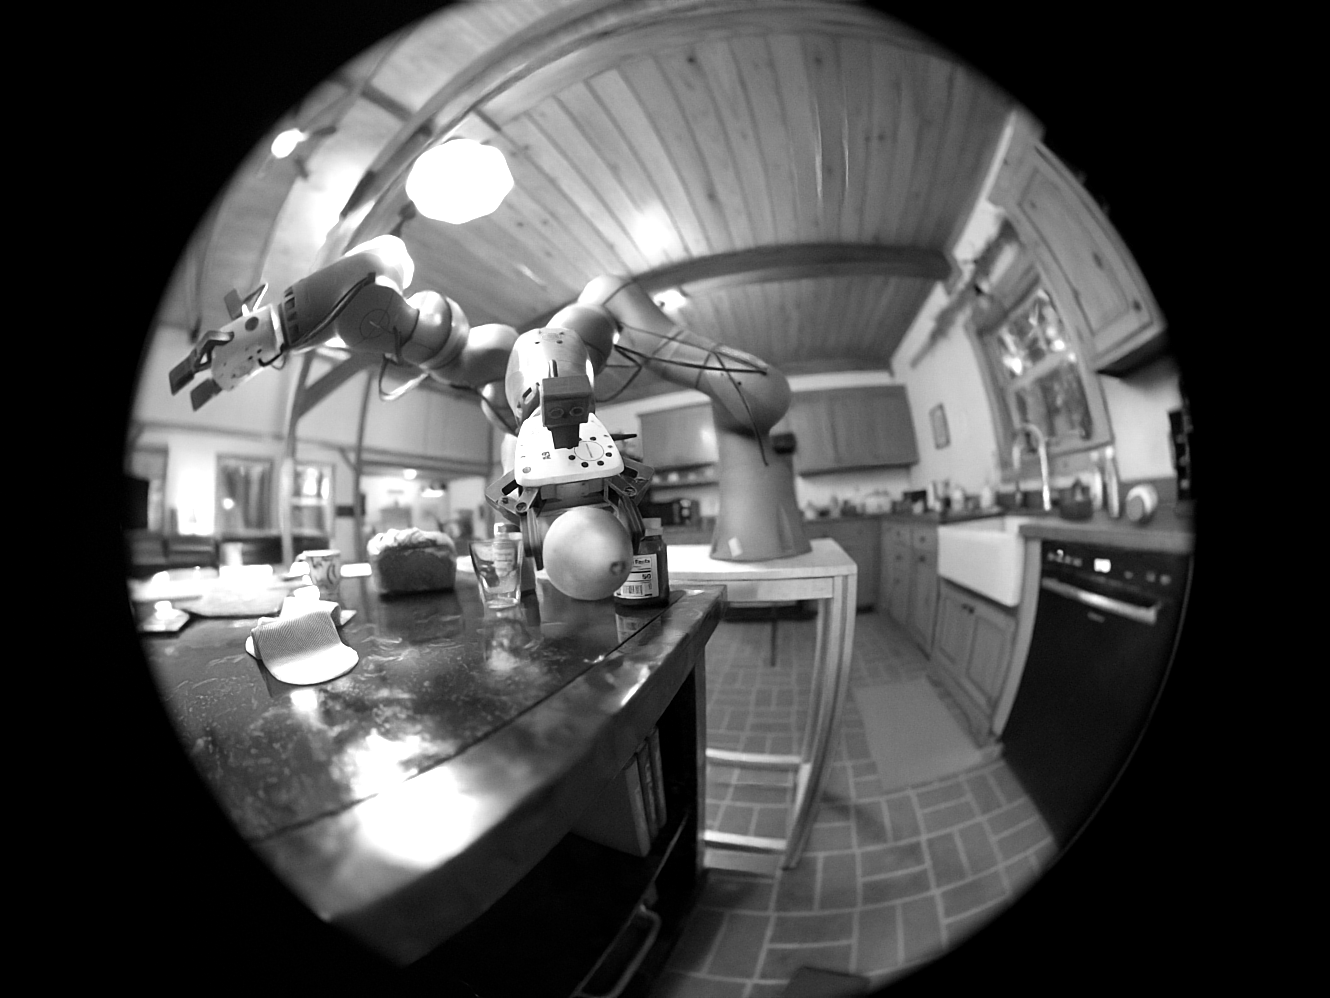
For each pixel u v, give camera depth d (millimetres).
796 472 3158
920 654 1455
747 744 1107
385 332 271
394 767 71
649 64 351
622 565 183
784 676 1691
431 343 398
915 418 2430
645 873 227
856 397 2714
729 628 2710
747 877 412
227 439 1611
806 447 2913
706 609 353
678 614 341
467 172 309
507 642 256
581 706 158
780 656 1987
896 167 636
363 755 68
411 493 7803
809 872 372
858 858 356
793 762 798
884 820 460
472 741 110
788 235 1394
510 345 604
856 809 562
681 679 251
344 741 70
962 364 1398
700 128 702
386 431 5262
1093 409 340
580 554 205
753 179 997
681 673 252
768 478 647
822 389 2836
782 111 538
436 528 8619
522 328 2241
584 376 256
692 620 316
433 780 74
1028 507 897
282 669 91
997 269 674
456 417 7224
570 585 213
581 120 619
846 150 659
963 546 973
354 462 4510
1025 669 432
